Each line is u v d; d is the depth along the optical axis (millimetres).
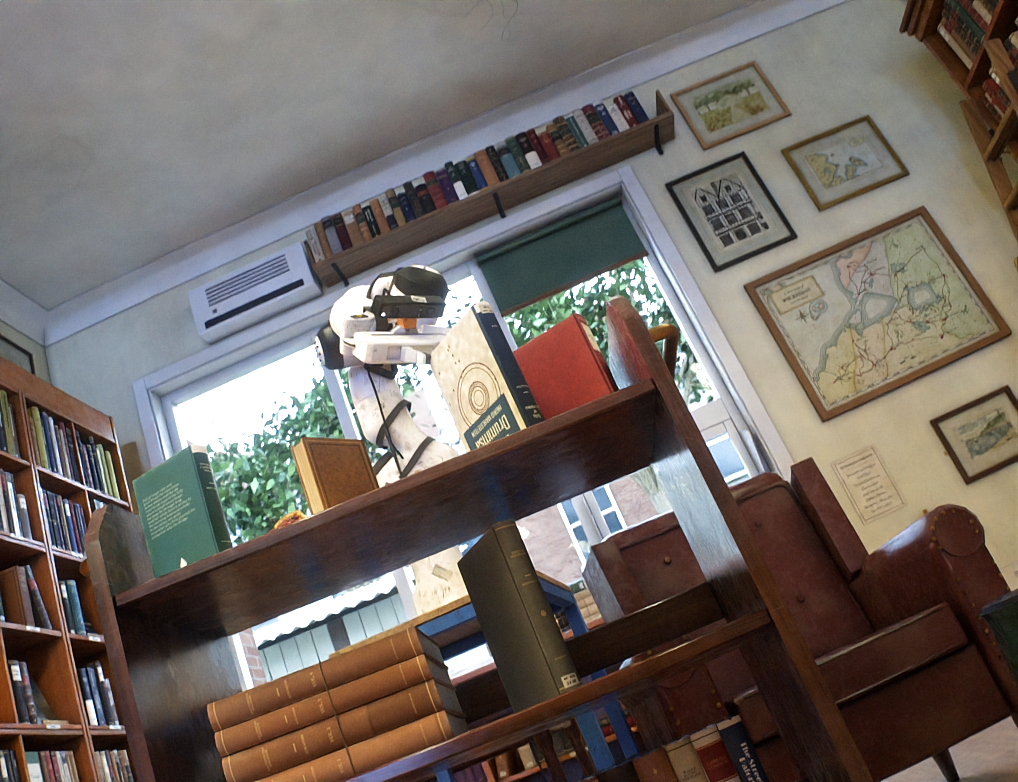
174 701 1142
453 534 1358
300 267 4544
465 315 1314
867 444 3889
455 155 4772
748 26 4751
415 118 4534
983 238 4135
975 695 1756
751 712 1753
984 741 2545
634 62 4735
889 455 3856
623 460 1348
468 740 991
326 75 4050
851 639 2304
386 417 1975
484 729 993
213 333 4539
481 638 1997
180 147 4088
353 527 1154
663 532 2510
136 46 3503
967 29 3764
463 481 1154
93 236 4372
